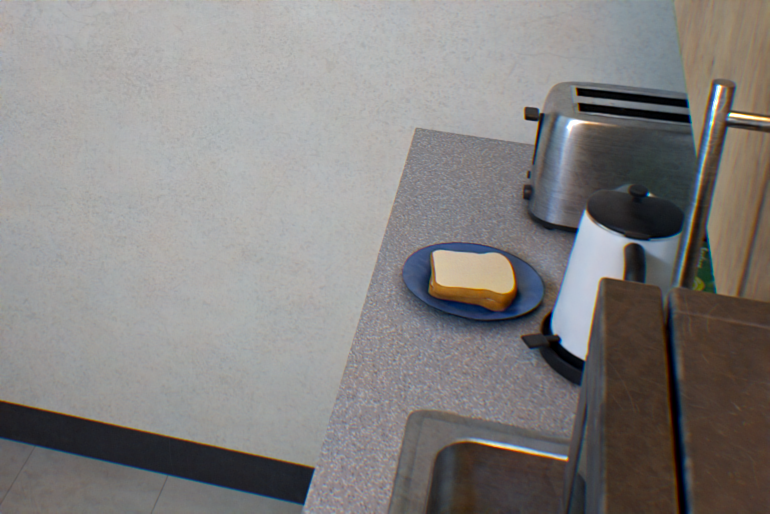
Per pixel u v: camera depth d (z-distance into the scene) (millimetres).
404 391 1629
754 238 746
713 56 1006
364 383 1641
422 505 1442
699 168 701
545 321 1739
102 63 2464
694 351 574
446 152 2228
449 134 2291
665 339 587
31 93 2533
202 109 2441
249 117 2420
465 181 2135
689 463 507
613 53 2183
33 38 2485
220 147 2462
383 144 2365
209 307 2608
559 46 2205
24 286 2718
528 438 1550
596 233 1606
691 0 1194
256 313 2582
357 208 2430
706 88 1019
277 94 2386
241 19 2349
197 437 2742
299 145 2413
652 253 1577
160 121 2476
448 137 2280
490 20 2221
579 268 1636
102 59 2460
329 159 2407
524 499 1553
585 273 1625
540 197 1988
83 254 2644
